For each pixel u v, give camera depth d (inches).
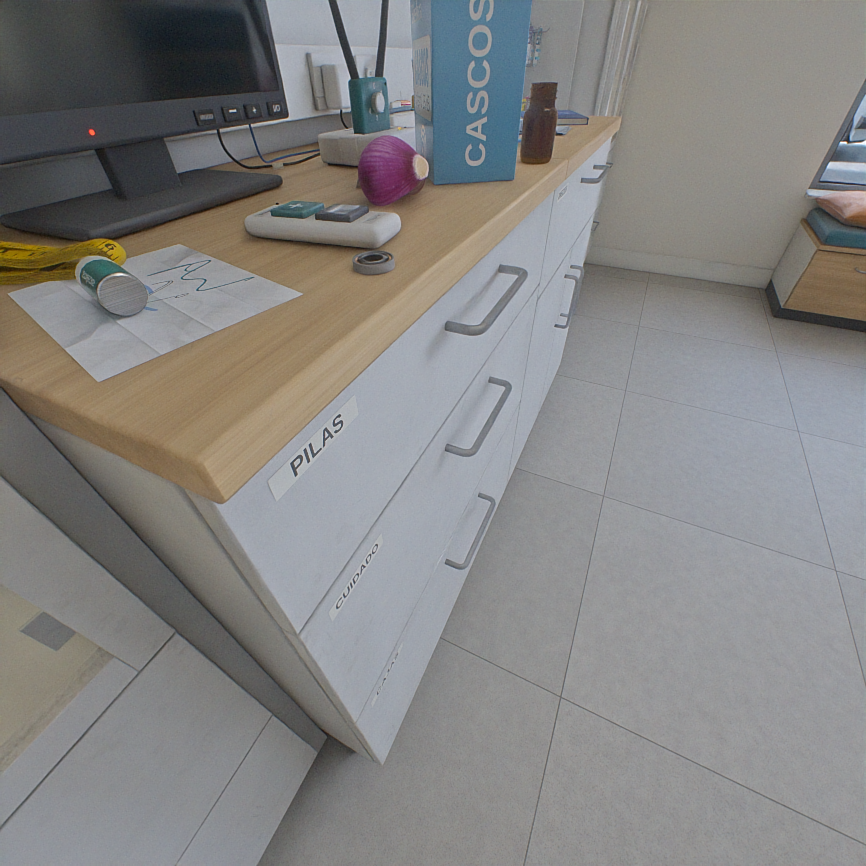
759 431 57.14
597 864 26.58
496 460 34.44
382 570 16.53
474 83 17.28
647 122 83.68
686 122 81.08
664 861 26.58
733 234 88.91
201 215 16.58
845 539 44.09
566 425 58.97
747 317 82.14
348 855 27.16
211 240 14.08
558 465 53.20
